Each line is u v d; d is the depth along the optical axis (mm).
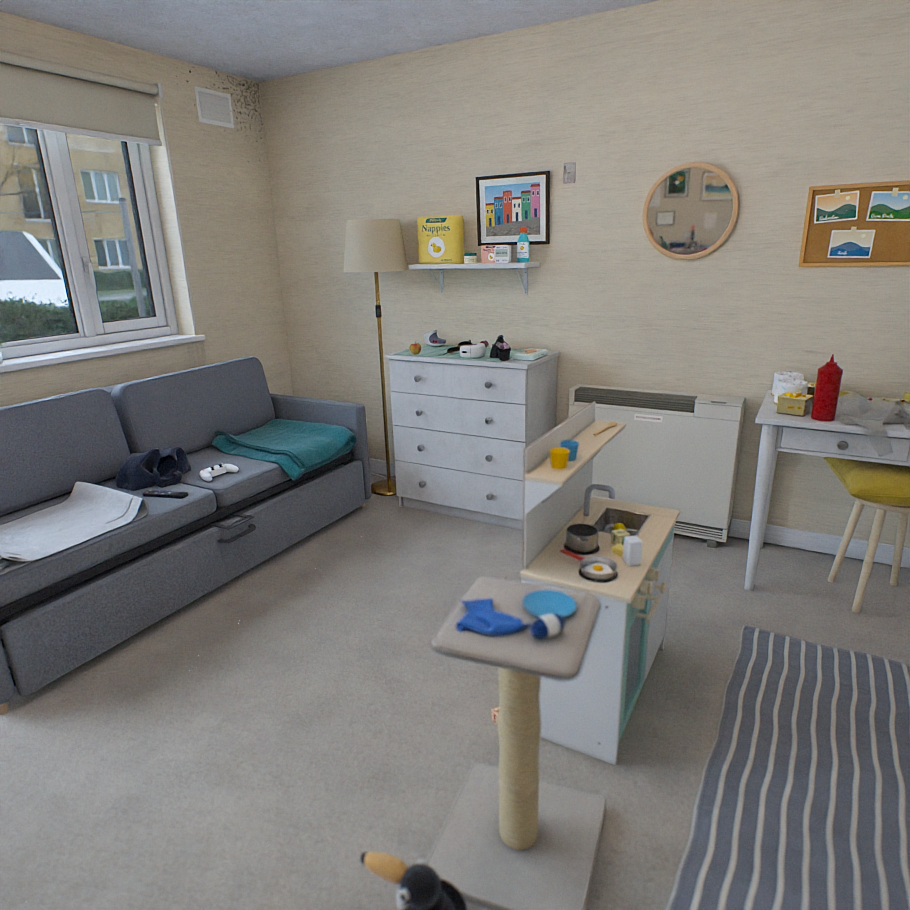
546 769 1740
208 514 2631
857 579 2666
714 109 2623
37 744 1878
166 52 3109
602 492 3179
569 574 1690
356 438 3314
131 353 3218
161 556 2383
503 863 1446
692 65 2617
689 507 2981
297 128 3653
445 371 3129
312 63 3353
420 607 2544
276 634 2389
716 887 1401
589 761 1763
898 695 1976
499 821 1504
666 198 2786
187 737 1890
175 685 2120
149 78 3113
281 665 2209
